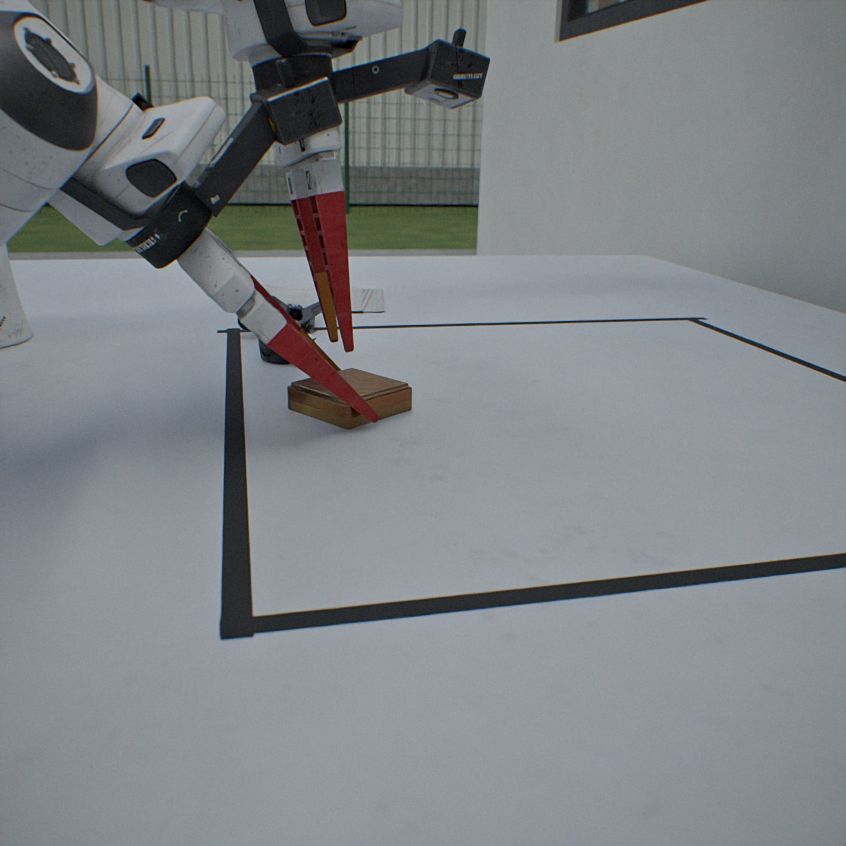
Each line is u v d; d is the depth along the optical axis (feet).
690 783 0.979
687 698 1.132
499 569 1.464
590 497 1.771
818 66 4.321
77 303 3.650
